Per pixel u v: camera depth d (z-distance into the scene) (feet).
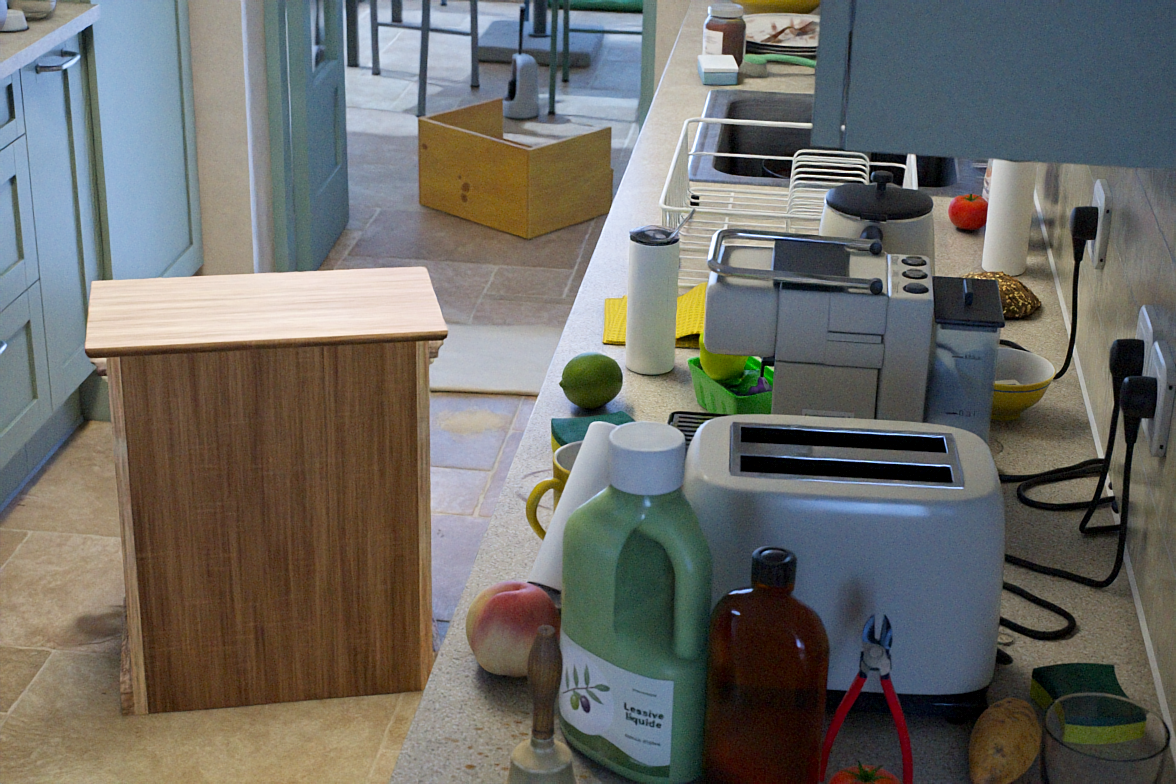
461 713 5.243
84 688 10.843
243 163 15.380
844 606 5.102
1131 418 5.714
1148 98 3.772
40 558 12.189
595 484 5.671
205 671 10.580
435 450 13.742
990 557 5.066
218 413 9.996
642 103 15.780
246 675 10.637
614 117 21.697
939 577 5.055
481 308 16.273
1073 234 7.149
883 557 5.041
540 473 6.591
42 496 12.966
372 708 10.721
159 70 14.390
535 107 21.564
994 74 3.793
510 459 13.634
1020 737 4.931
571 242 17.836
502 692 5.343
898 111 3.847
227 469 10.130
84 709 10.651
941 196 9.471
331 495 10.302
